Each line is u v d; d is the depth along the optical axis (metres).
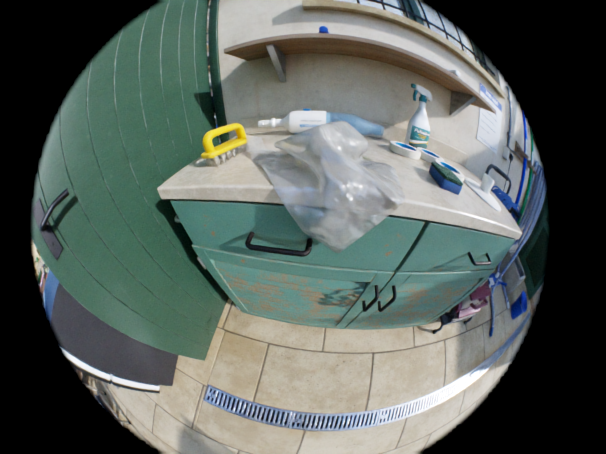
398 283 0.365
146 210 0.384
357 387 0.522
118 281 0.267
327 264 0.360
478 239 0.207
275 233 0.324
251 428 0.345
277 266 0.401
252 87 0.518
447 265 0.287
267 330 0.829
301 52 0.370
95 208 0.193
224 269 0.489
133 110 0.226
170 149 0.436
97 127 0.128
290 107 0.566
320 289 0.458
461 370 0.294
